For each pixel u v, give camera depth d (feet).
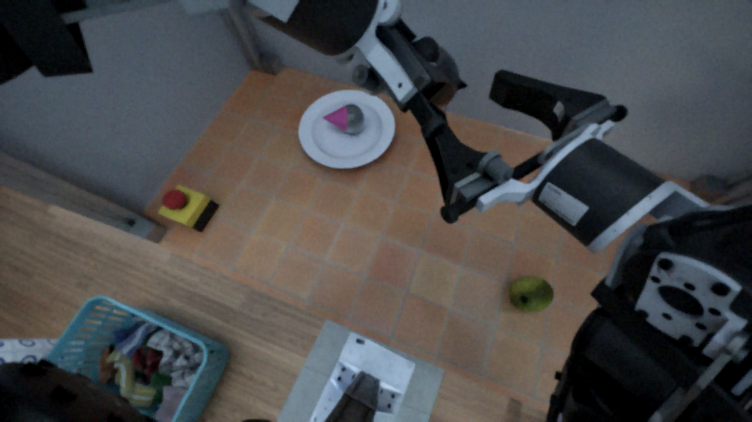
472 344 1.629
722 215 0.392
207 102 2.213
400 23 0.729
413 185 2.034
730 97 1.447
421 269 1.802
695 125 1.640
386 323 1.684
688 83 1.466
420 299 1.732
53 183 1.380
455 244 1.859
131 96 1.696
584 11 1.367
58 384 0.499
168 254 4.640
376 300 1.736
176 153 2.107
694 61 1.373
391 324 1.681
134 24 1.586
